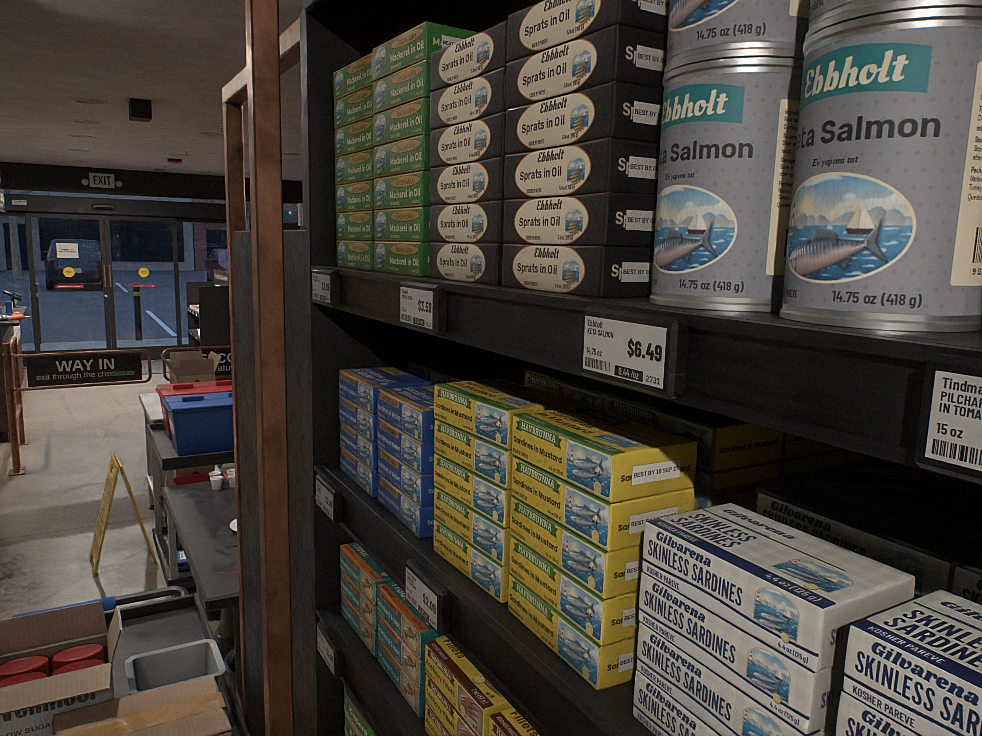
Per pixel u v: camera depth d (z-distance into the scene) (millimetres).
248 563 1291
